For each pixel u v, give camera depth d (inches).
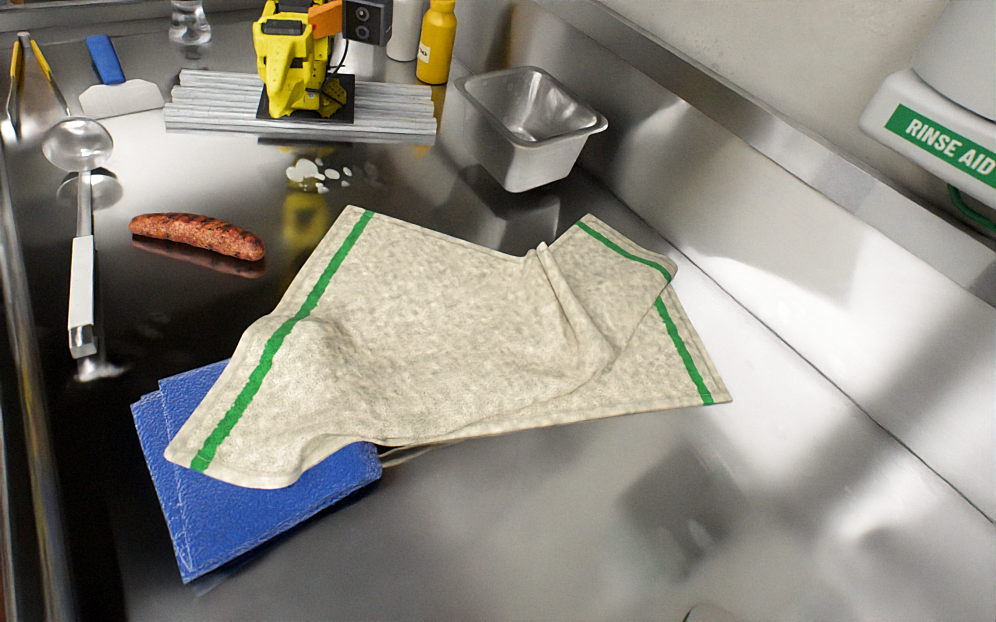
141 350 22.08
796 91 26.09
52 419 19.60
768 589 19.35
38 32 37.90
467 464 20.89
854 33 23.67
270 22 20.19
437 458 20.87
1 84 33.05
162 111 33.71
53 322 22.33
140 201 27.98
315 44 21.80
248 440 19.18
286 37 19.68
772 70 26.75
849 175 23.75
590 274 29.17
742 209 28.41
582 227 32.01
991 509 22.63
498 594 17.90
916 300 23.07
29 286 23.35
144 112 33.35
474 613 17.41
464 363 23.41
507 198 33.07
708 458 22.69
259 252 25.90
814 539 20.92
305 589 17.15
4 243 23.22
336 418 19.40
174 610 16.26
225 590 16.80
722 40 28.41
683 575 19.23
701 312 28.77
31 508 16.41
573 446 22.13
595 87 34.36
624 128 33.29
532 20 37.37
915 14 21.86
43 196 27.14
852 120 24.48
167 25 41.51
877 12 22.85
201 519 17.30
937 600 20.05
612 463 21.86
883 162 23.88
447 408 21.67
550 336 25.07
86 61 36.29
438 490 20.01
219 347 22.76
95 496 18.07
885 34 22.80
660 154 31.67
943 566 21.00
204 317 23.68
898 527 21.84
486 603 17.66
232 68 38.59
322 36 21.27
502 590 18.00
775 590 19.37
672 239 32.30
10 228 24.20
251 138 33.22
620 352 25.44
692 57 29.95
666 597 18.64
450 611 17.35
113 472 18.67
